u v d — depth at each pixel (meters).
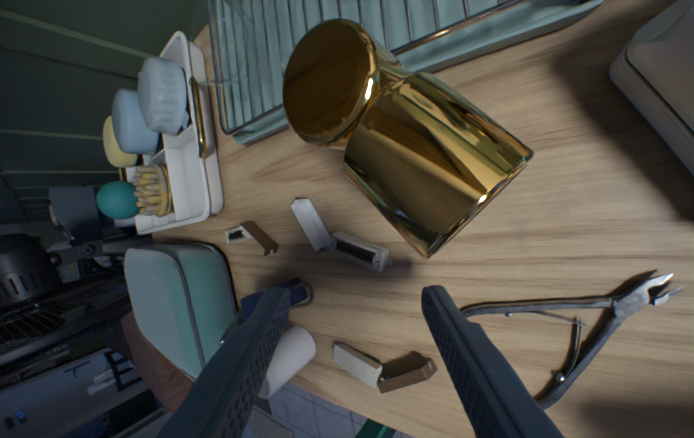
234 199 0.301
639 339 0.114
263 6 0.179
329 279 0.230
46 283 0.519
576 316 0.129
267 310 0.107
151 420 2.747
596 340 0.122
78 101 0.454
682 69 0.071
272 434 1.991
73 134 0.589
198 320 0.284
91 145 0.660
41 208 1.998
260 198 0.271
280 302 0.116
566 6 0.109
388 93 0.055
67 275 2.451
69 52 0.318
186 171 0.364
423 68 0.137
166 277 0.284
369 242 0.199
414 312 0.186
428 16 0.146
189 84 0.272
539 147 0.128
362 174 0.062
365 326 0.215
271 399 1.902
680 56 0.069
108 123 0.390
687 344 0.104
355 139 0.059
